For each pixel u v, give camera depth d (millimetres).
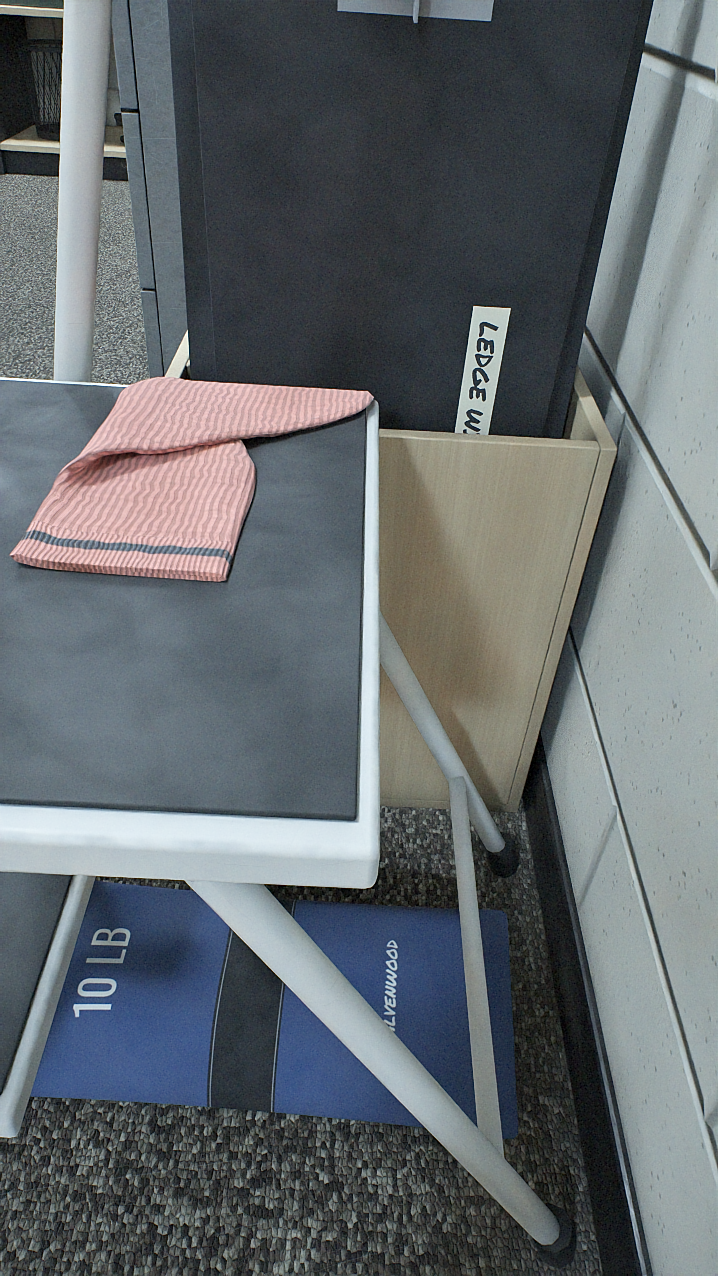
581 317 611
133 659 317
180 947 623
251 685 309
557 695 767
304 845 260
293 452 450
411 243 514
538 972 708
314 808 267
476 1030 535
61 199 453
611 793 605
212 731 290
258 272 528
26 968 454
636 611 573
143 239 933
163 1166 583
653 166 587
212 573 354
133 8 798
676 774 492
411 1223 565
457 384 577
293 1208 568
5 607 336
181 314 981
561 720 749
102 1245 546
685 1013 463
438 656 708
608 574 638
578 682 702
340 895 755
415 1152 598
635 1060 532
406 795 824
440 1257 551
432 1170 590
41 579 352
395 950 632
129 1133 597
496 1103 503
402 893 760
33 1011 439
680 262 528
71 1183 572
